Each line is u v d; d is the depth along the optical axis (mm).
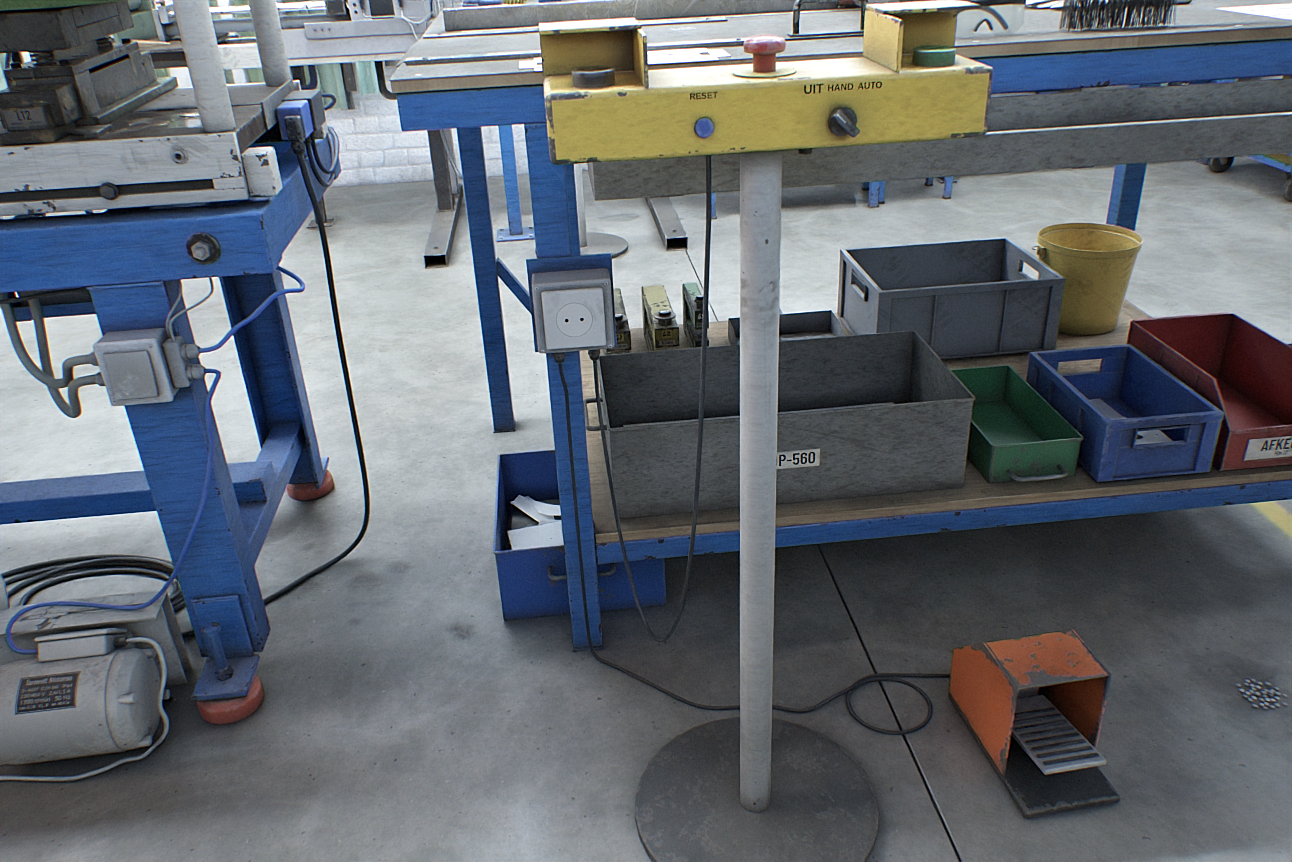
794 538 1719
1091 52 1397
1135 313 2413
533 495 2151
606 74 950
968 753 1529
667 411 1964
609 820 1447
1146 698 1614
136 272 1403
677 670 1719
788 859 1360
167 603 1705
